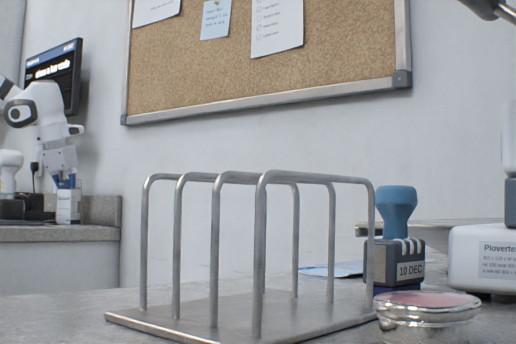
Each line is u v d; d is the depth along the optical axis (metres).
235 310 0.377
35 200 1.745
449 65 0.959
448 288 0.518
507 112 0.426
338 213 1.104
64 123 1.608
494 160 0.893
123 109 1.605
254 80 1.265
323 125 1.143
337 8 1.118
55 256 1.461
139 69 1.579
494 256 0.425
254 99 1.250
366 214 1.059
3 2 2.158
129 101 1.601
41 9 2.119
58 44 1.981
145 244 0.368
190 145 1.423
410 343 0.278
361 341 0.316
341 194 1.102
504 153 0.428
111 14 1.738
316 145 1.152
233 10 1.328
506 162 0.425
